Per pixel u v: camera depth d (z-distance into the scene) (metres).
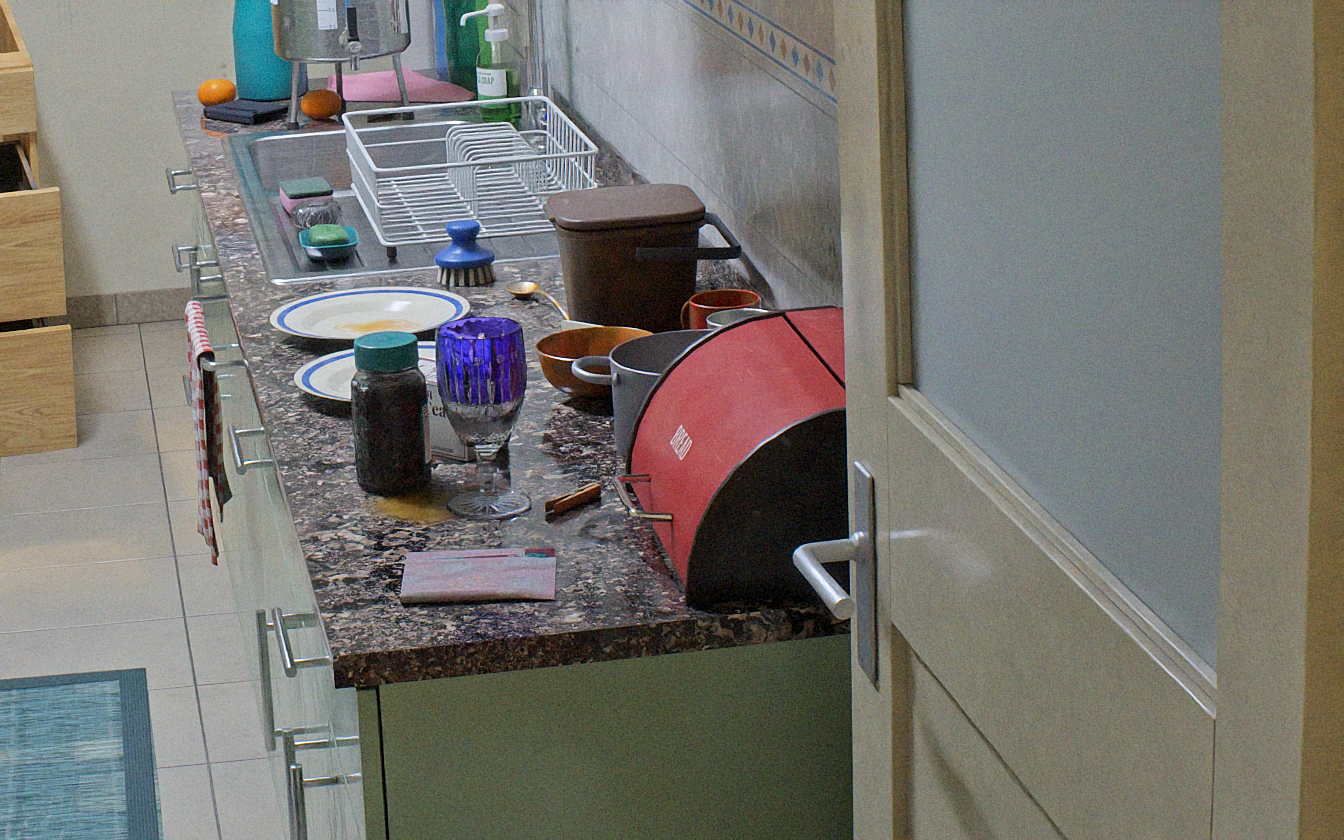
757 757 2.590
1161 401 1.669
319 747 2.971
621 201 3.438
